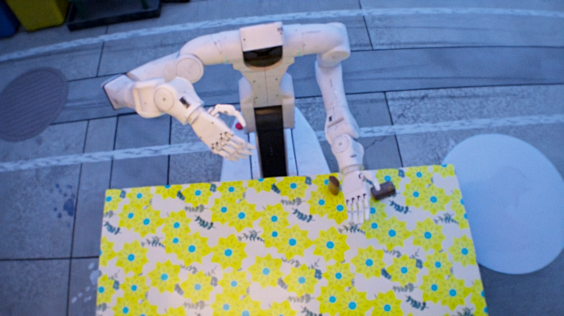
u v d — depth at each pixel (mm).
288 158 2087
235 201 1599
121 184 2541
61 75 2969
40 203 2491
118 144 2674
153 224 1563
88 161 2623
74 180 2562
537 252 1749
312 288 1444
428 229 1529
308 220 1559
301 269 1476
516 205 1858
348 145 1405
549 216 1825
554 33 3093
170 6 3261
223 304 1424
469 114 2721
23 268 2294
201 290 1447
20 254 2334
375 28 3088
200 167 2583
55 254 2337
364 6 3202
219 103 2798
